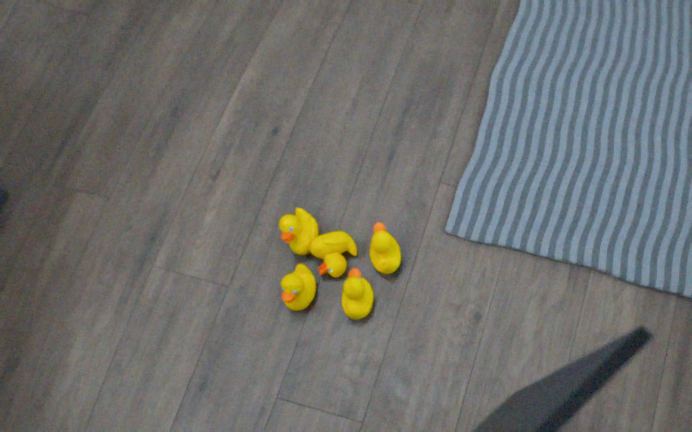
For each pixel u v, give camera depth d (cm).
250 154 120.0
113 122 124.0
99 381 108.1
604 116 119.0
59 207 118.8
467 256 112.4
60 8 134.4
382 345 108.1
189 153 120.7
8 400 107.7
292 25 129.0
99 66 129.0
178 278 113.1
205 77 126.0
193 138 121.7
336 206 116.1
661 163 115.7
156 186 118.9
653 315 107.9
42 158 122.6
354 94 123.1
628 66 122.3
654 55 123.1
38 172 121.6
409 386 105.9
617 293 109.3
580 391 30.8
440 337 108.2
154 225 116.4
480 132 118.3
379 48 126.2
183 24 131.0
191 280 112.9
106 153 121.8
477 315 109.1
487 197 114.8
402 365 107.0
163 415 106.0
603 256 110.4
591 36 124.6
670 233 111.5
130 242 115.6
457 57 124.8
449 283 111.0
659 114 118.8
